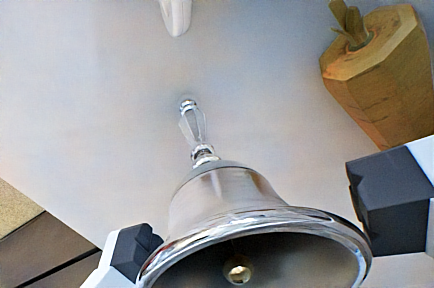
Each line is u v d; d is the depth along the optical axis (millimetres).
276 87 146
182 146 172
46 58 132
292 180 195
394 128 138
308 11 122
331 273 72
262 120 160
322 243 69
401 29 106
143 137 166
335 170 189
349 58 117
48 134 163
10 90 143
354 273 65
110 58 133
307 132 167
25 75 138
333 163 185
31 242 1340
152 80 141
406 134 141
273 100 151
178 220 76
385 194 54
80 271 989
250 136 168
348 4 121
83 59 133
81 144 168
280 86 145
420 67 114
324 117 160
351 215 225
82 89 144
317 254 74
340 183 199
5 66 134
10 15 119
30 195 199
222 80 142
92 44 128
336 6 110
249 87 145
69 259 1070
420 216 53
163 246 60
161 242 102
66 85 142
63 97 146
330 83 125
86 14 120
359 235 55
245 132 165
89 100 148
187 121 125
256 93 148
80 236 1107
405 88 119
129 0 117
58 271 1072
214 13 121
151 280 65
